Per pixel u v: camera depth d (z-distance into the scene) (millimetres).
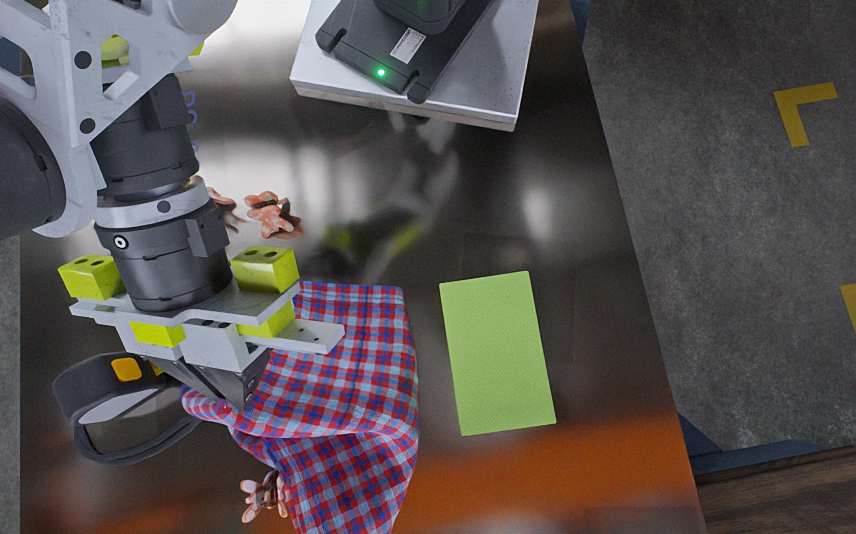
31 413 443
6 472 1058
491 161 476
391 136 484
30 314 461
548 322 444
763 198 1122
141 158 241
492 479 419
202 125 493
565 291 449
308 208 472
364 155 481
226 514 421
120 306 297
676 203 1126
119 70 223
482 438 426
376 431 400
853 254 1090
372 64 472
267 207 425
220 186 480
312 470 404
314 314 443
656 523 408
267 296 279
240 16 517
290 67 503
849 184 1122
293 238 467
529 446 424
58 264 470
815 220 1108
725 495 432
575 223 461
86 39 174
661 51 1203
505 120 478
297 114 492
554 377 434
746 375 1047
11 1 176
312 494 394
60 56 172
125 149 236
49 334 457
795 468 434
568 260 454
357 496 402
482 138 481
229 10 222
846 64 1180
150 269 263
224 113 495
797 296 1076
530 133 480
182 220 260
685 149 1151
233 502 422
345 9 484
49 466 433
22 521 425
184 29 207
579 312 445
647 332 439
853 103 1160
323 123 489
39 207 203
